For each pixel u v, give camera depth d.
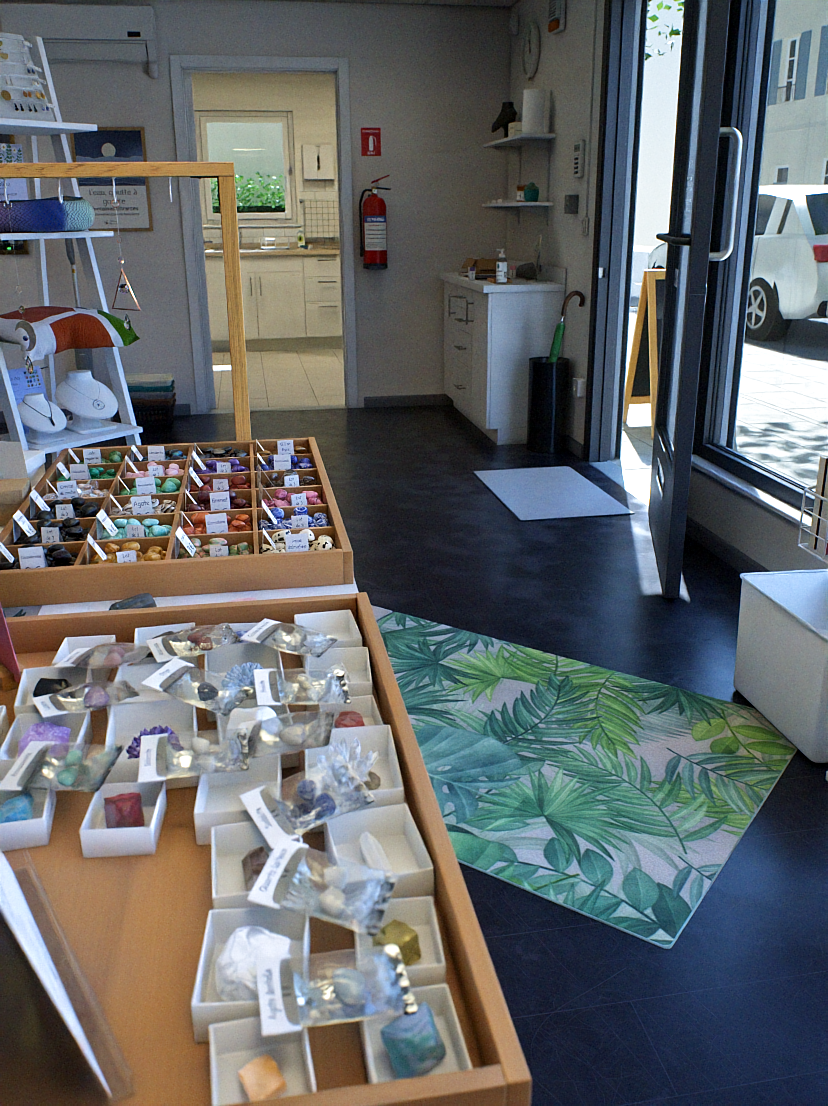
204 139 8.871
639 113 4.461
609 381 4.802
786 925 1.721
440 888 0.590
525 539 3.778
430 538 3.798
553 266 5.223
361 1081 0.483
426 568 3.477
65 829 0.685
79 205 2.960
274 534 1.212
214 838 0.646
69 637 0.945
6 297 5.780
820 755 2.205
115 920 0.595
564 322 5.159
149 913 0.601
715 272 3.550
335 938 0.580
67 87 5.472
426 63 5.756
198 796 0.679
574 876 1.851
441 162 5.956
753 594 2.428
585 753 2.275
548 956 1.656
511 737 2.346
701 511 3.705
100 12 5.207
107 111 5.547
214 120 8.834
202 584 1.122
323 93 8.902
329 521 1.322
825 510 2.067
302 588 1.143
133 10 5.231
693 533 3.763
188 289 5.934
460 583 3.334
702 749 2.287
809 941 1.682
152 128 5.617
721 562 3.516
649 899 1.787
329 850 0.639
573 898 1.791
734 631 2.937
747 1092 1.392
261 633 0.906
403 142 5.880
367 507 4.204
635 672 2.680
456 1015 0.523
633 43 4.324
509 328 5.118
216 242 9.164
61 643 0.966
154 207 5.759
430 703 2.512
